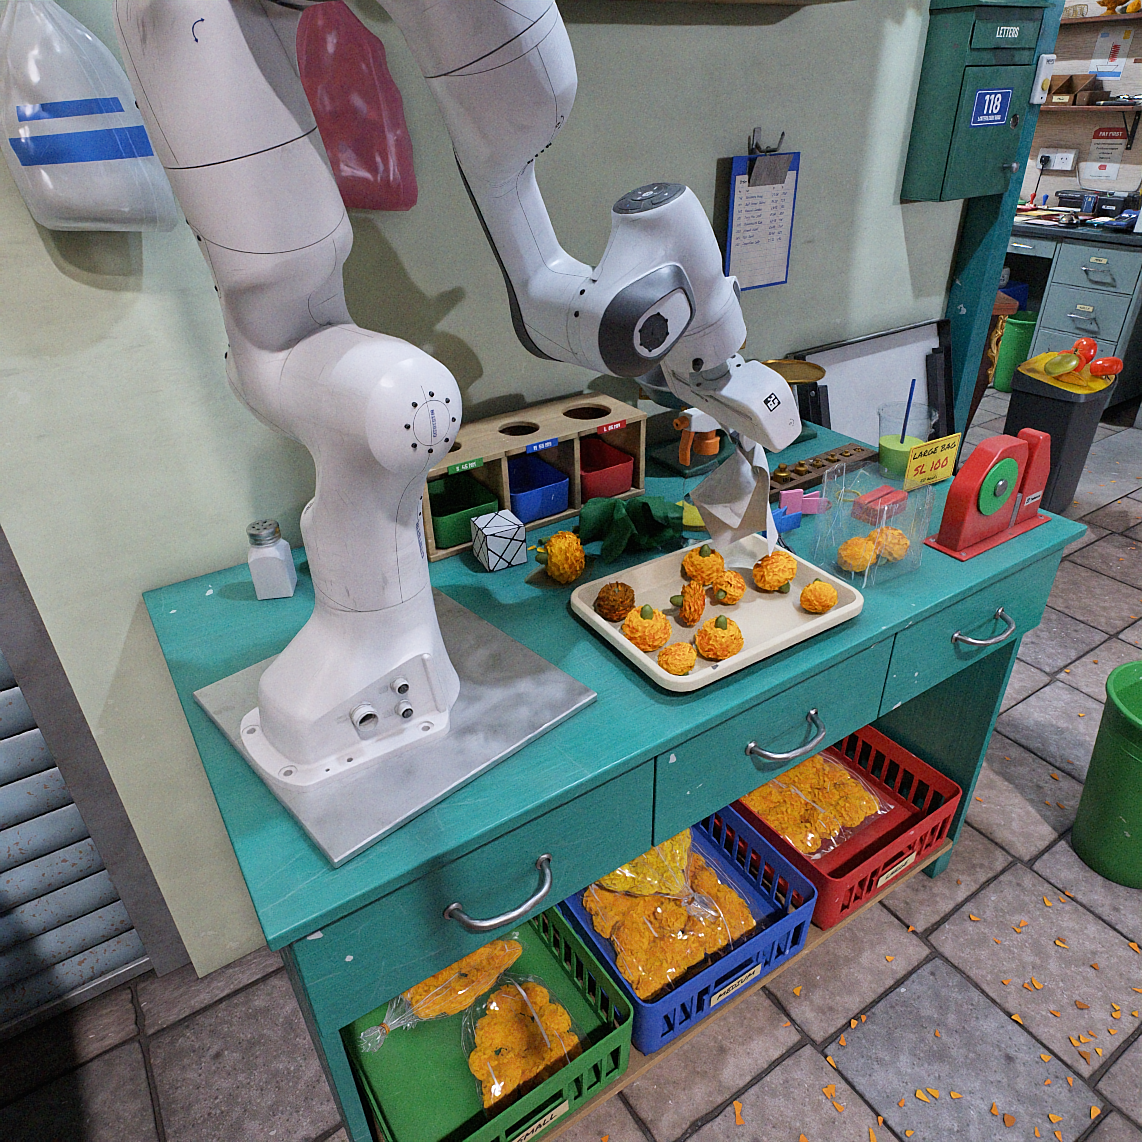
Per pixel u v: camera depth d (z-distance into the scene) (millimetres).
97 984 1376
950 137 1439
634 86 1161
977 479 1053
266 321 634
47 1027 1345
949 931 1453
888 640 1005
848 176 1460
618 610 963
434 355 1165
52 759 1179
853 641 938
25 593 1037
